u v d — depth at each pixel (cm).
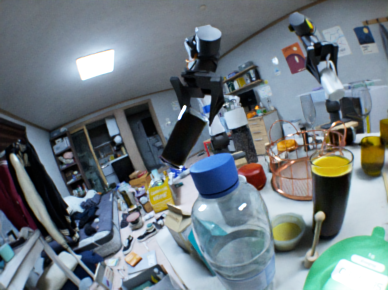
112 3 68.7
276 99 246.1
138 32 129.8
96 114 321.2
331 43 22.9
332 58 26.6
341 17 76.3
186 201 198.8
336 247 7.1
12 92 64.9
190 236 21.8
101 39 109.1
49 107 162.5
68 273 52.2
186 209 177.8
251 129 253.3
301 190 30.8
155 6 96.7
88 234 122.1
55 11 37.4
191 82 32.9
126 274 89.2
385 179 13.7
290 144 54.2
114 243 122.5
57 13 40.8
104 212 176.5
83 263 79.7
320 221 11.0
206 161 10.0
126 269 95.5
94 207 191.2
